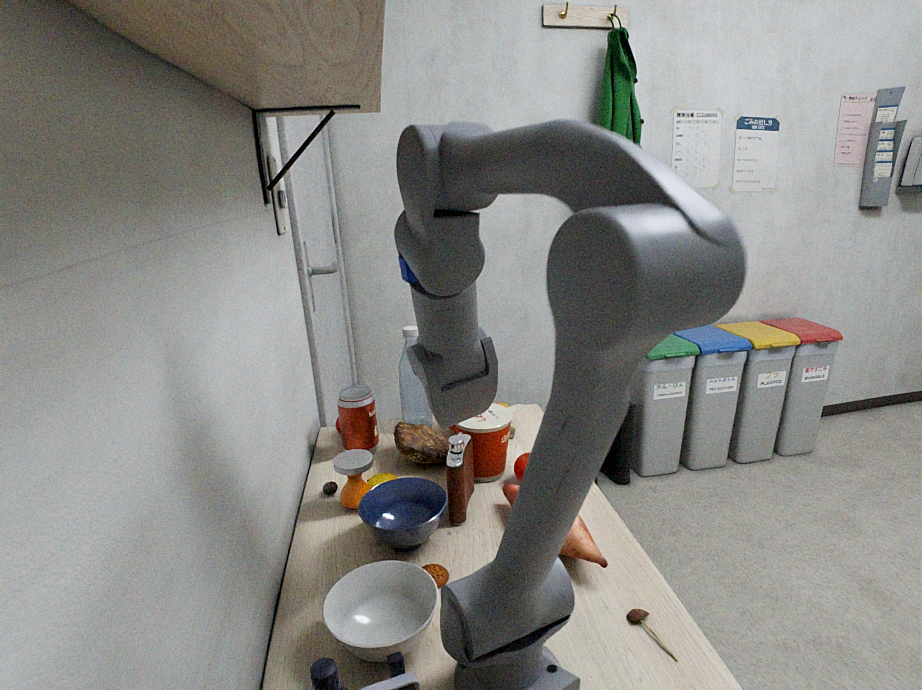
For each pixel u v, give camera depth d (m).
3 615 0.204
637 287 0.215
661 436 2.086
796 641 1.320
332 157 1.860
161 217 0.397
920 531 1.699
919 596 1.450
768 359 2.040
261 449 0.630
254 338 0.644
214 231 0.527
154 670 0.306
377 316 2.058
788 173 2.145
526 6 1.805
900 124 2.122
